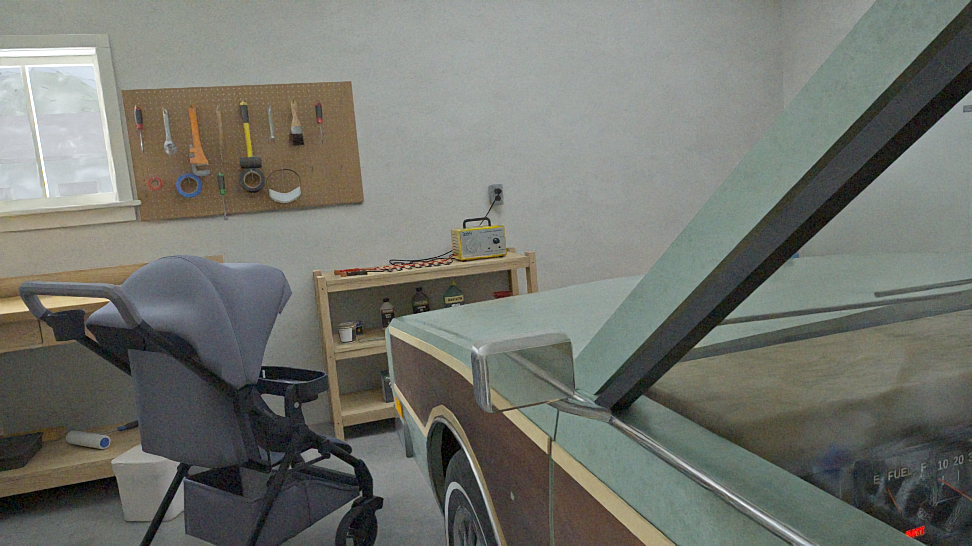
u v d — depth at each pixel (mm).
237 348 1762
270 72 3347
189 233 3312
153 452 1903
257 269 1926
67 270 3170
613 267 4034
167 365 1806
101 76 3115
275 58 3347
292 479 2410
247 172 3331
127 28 3141
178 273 1778
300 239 3473
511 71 3719
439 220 3683
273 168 3374
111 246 3215
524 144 3785
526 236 3846
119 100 3162
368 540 2268
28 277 3099
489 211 3764
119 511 2748
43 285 1670
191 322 1665
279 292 1920
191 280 1745
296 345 3522
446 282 3731
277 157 3375
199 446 1781
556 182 3867
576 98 3851
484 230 3466
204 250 3340
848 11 3736
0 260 3084
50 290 1646
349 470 2958
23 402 3171
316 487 2086
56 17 3052
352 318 3596
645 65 3960
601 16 3845
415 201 3633
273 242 3435
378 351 3284
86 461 2781
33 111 3175
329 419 3614
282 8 3333
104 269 3190
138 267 3233
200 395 1757
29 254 3116
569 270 3949
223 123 3284
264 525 1920
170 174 3237
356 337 3433
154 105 3186
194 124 3203
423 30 3552
